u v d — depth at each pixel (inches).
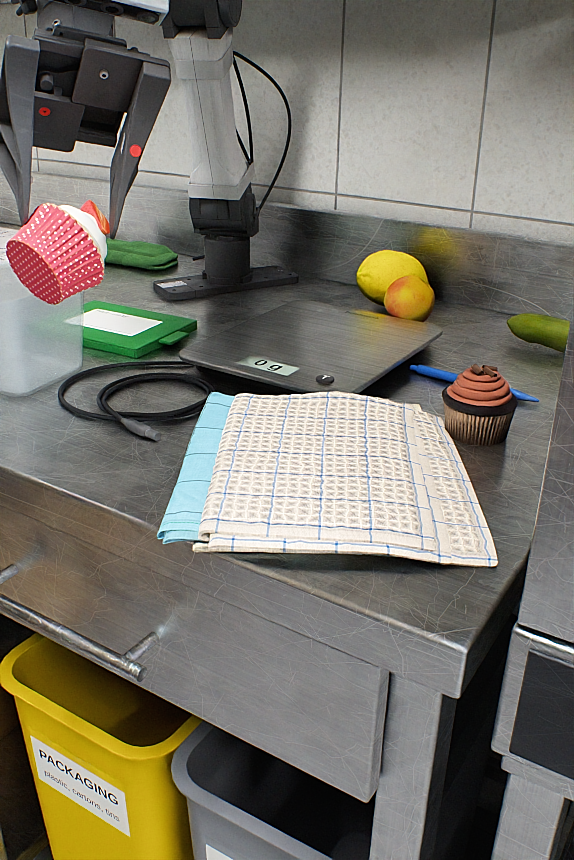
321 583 20.49
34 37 21.42
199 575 22.34
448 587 20.43
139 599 24.72
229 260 43.33
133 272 47.36
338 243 45.14
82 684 42.95
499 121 38.89
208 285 43.61
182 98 48.11
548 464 15.99
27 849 44.80
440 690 19.13
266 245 47.75
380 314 38.02
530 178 39.06
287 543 21.08
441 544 21.40
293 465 24.37
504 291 41.01
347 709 21.52
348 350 33.48
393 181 42.87
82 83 22.55
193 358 32.30
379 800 23.41
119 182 23.37
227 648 23.29
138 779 34.42
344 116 43.05
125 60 22.06
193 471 24.77
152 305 41.55
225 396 29.47
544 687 17.77
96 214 23.70
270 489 23.04
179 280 44.42
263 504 22.28
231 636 23.01
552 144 37.96
